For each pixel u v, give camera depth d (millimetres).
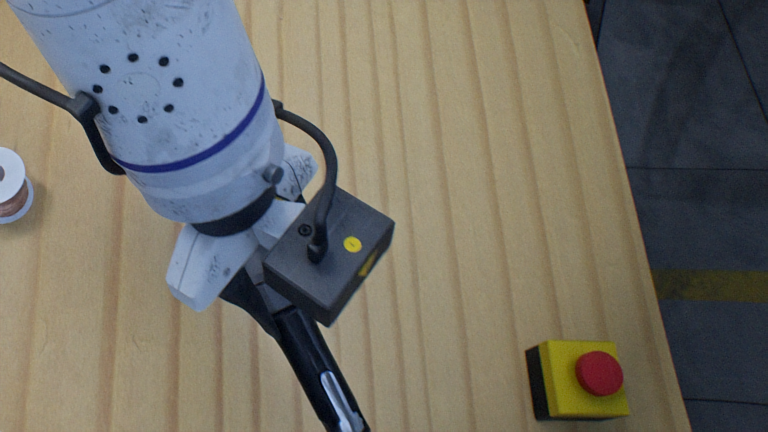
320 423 738
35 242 820
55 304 789
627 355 765
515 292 795
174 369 760
